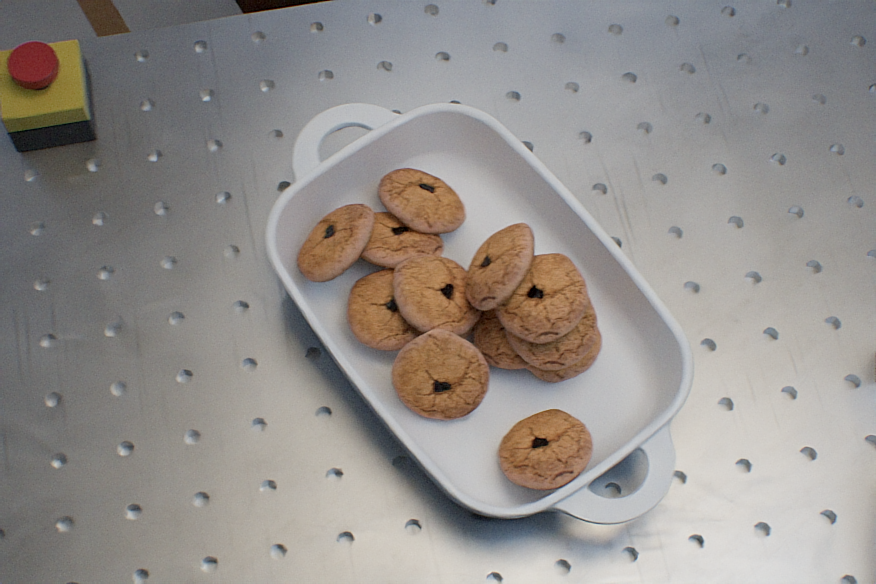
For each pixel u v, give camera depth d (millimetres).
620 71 1265
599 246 1129
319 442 1127
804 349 1158
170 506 1106
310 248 1141
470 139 1189
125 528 1099
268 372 1151
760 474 1116
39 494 1110
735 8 1292
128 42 1277
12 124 1192
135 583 1094
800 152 1232
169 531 1098
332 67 1267
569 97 1254
